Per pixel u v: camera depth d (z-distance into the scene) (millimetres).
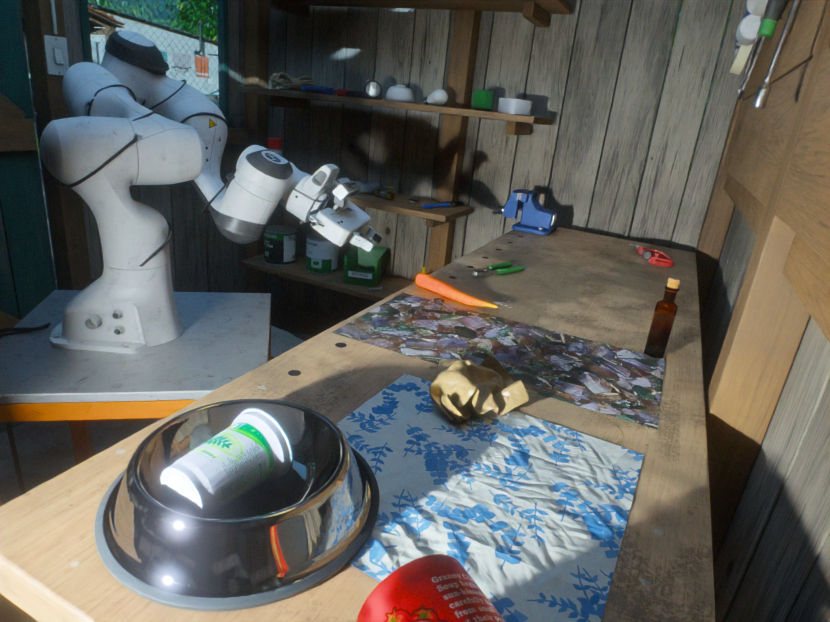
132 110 930
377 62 2341
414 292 1159
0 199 1738
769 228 700
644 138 1988
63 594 407
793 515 588
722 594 769
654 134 1970
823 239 454
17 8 1640
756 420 772
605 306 1201
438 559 369
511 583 462
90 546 452
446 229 2342
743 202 1255
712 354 1512
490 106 1979
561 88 2059
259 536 425
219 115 1117
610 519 550
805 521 550
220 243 2686
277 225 2590
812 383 637
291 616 412
